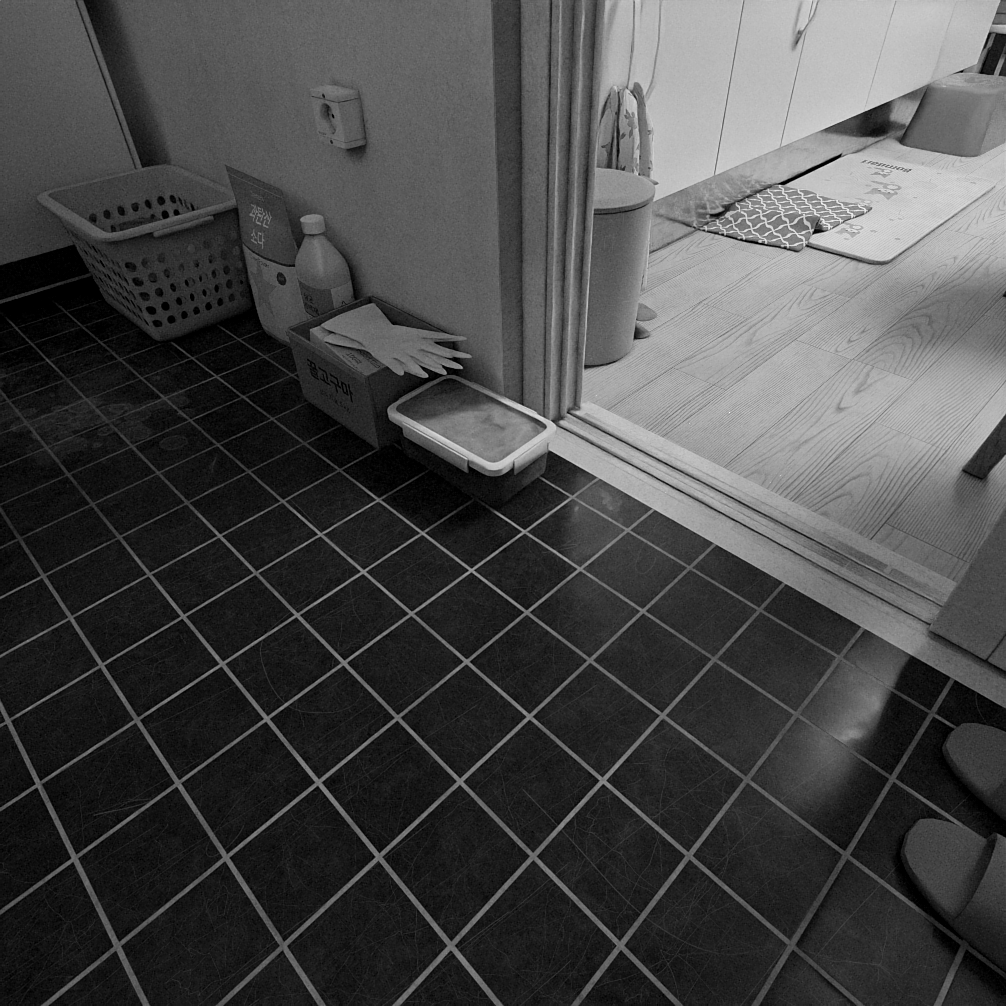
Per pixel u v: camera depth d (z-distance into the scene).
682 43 1.277
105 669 0.788
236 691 0.761
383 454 1.079
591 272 1.137
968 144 2.138
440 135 0.895
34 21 1.276
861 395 1.170
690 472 1.021
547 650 0.792
